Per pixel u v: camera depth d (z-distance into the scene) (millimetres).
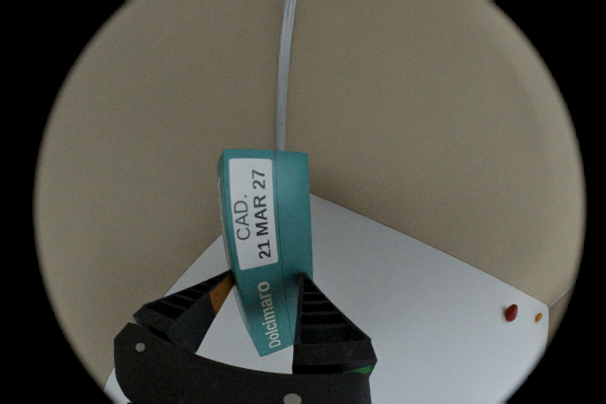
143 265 201
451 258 401
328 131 390
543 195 128
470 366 150
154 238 219
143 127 140
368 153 377
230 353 214
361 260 390
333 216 483
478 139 216
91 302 73
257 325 126
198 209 305
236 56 209
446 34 121
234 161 109
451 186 310
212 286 109
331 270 367
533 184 149
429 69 195
